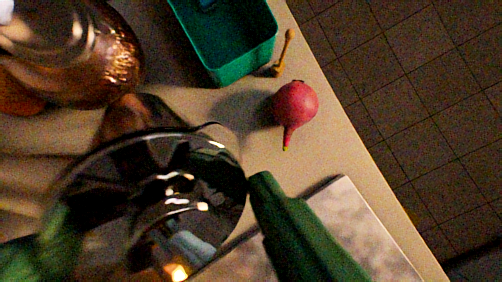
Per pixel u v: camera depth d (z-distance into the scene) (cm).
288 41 23.9
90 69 22.7
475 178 123.9
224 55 33.2
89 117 33.5
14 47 17.6
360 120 123.7
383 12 123.5
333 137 33.6
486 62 123.7
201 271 32.6
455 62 123.7
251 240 32.1
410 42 123.6
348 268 5.3
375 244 32.2
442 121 123.8
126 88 25.5
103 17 23.1
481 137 123.8
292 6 123.4
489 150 123.9
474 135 123.8
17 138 33.5
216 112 33.6
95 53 22.5
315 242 6.0
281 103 27.2
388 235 32.1
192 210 6.5
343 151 33.6
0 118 33.5
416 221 123.9
